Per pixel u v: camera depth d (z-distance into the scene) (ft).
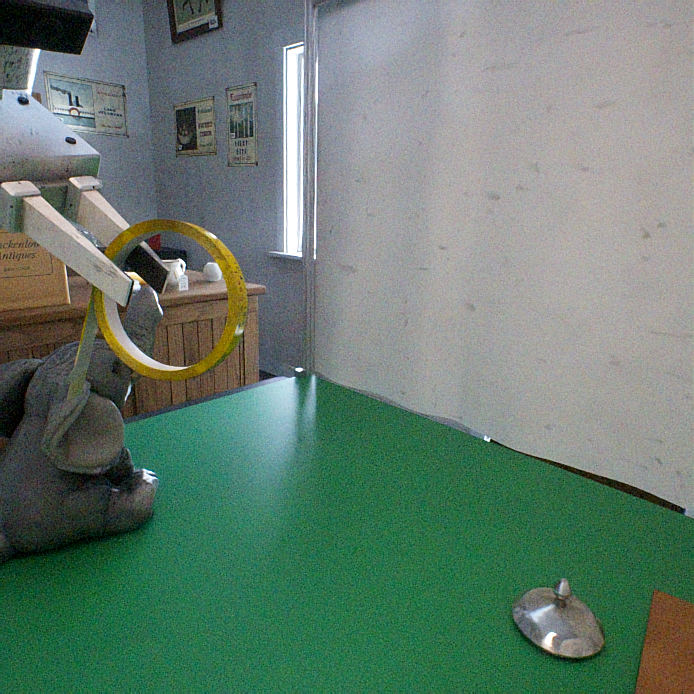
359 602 1.642
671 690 1.347
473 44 2.524
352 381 3.547
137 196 14.291
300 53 10.121
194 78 12.310
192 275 6.987
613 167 2.171
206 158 12.571
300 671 1.394
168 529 1.972
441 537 1.977
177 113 13.088
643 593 1.720
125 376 1.964
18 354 4.587
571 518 2.125
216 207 12.656
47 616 1.548
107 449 1.805
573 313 2.396
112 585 1.680
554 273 2.410
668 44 1.968
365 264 3.277
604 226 2.239
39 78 12.037
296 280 11.051
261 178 11.245
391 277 3.171
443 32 2.598
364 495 2.245
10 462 1.749
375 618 1.580
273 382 3.634
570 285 2.378
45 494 1.718
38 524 1.711
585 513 2.164
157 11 12.892
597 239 2.267
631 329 2.258
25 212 0.911
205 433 2.789
